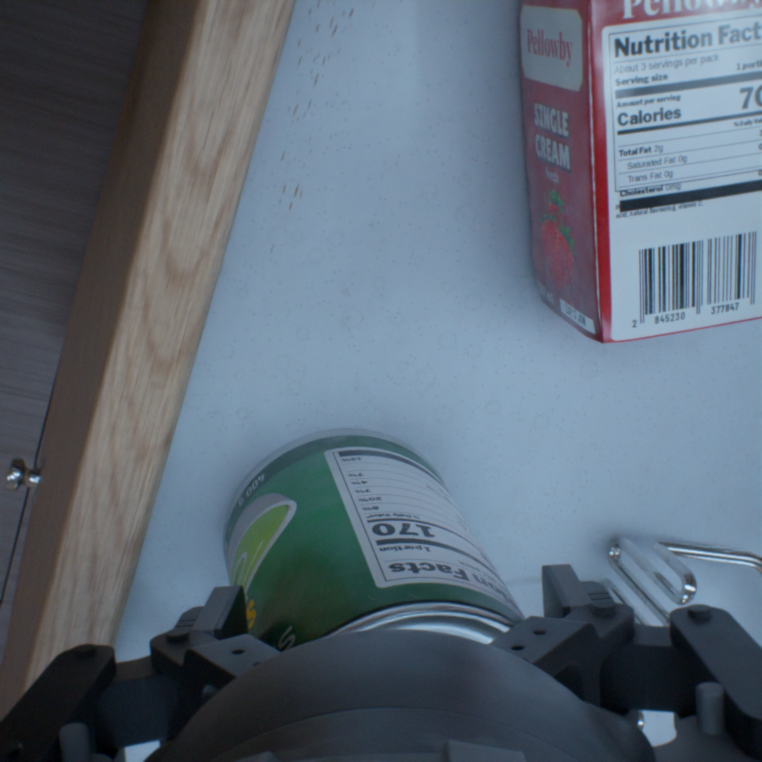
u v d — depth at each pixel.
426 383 0.356
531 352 0.359
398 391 0.355
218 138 0.297
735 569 0.406
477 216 0.340
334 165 0.326
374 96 0.322
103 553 0.332
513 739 0.127
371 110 0.323
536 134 0.318
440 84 0.324
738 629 0.221
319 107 0.320
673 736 0.427
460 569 0.279
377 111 0.323
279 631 0.273
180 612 0.366
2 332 1.223
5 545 1.308
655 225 0.292
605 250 0.292
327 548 0.288
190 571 0.362
